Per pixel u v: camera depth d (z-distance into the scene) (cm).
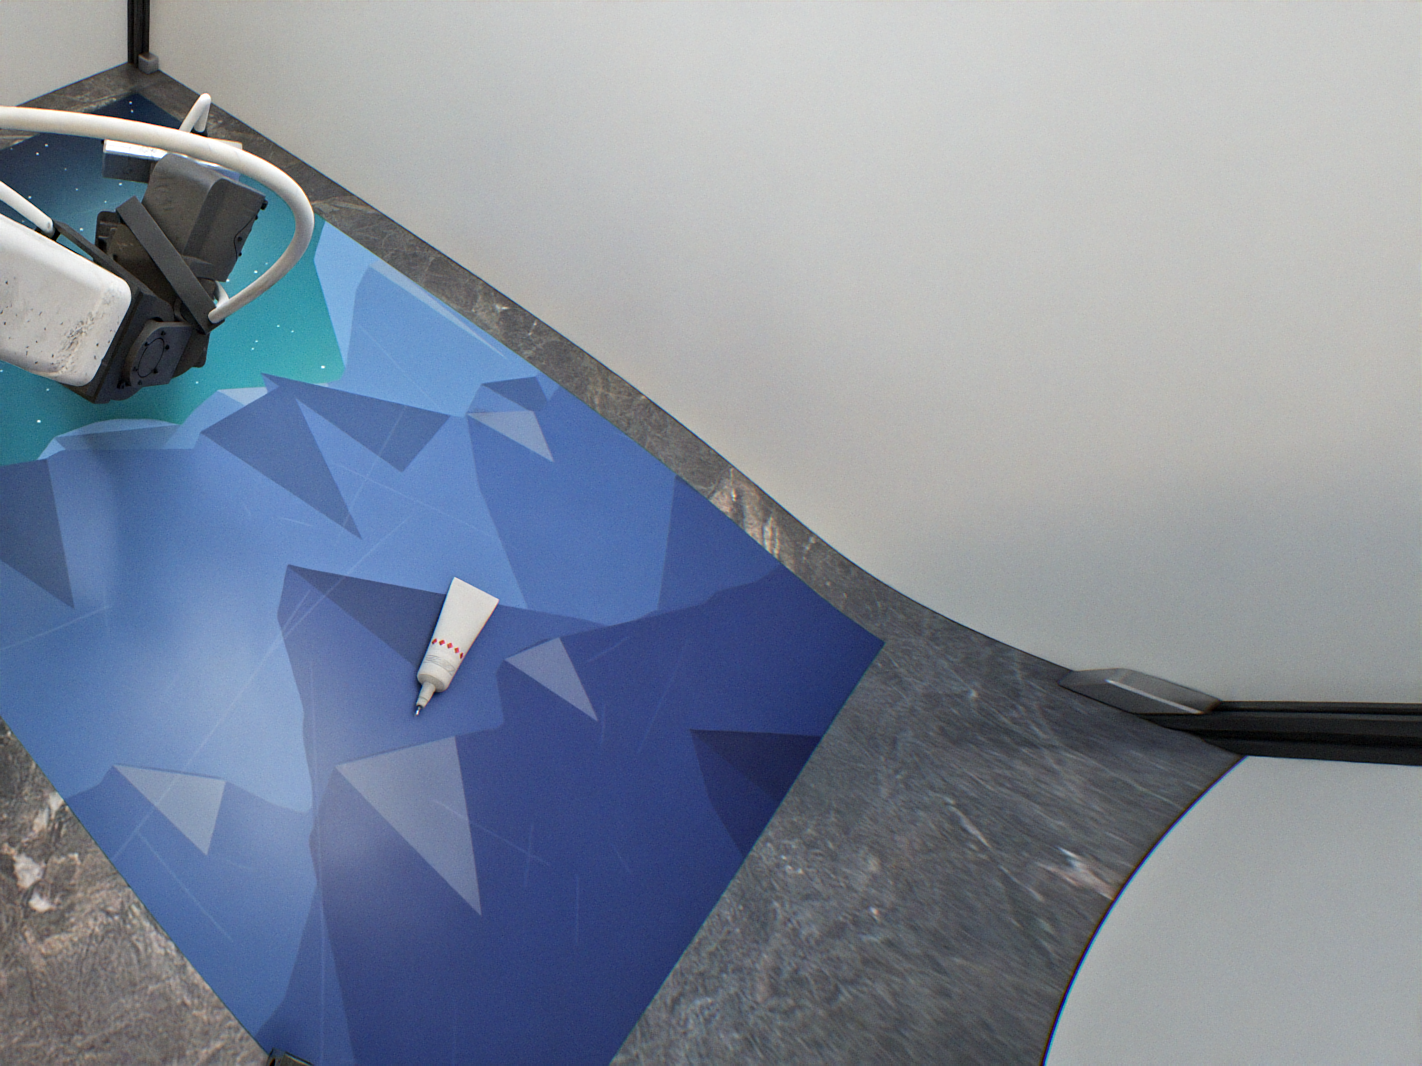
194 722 53.7
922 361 51.7
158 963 45.9
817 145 49.6
